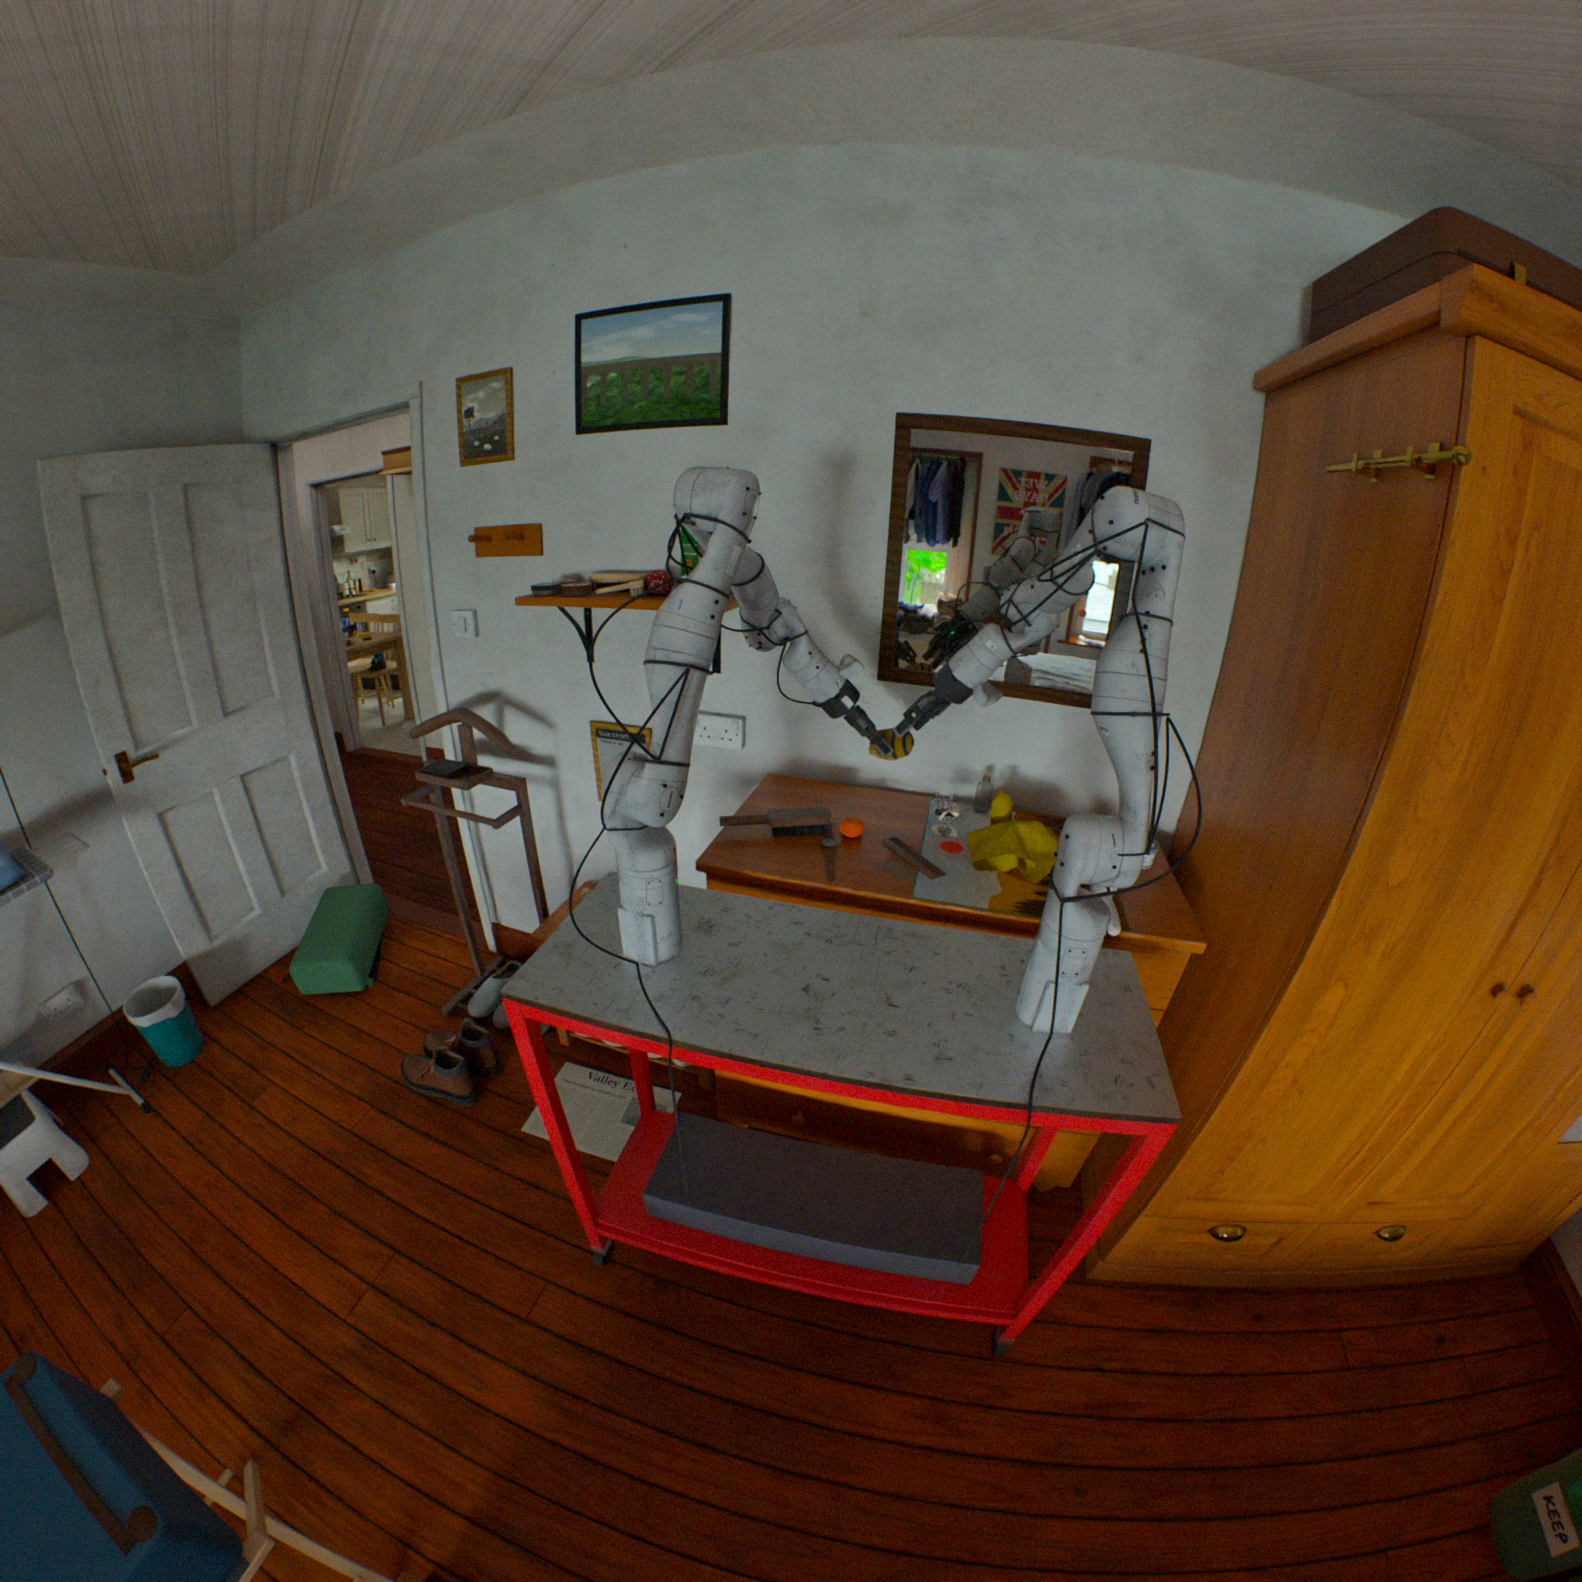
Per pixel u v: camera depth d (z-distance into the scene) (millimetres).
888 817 1441
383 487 6054
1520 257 394
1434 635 561
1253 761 1046
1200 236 888
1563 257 527
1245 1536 600
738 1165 1245
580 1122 1641
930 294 1101
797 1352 1096
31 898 1196
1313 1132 897
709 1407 970
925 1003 896
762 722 1619
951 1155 1430
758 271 1159
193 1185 1163
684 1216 1165
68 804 1317
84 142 413
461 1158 1472
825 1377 1044
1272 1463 723
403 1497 678
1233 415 1032
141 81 362
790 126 933
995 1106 735
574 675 1711
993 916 1104
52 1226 870
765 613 1024
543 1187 1434
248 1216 1144
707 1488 812
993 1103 734
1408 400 551
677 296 1222
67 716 1284
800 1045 814
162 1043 1444
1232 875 1073
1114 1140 1366
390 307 1370
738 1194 1178
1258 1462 735
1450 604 539
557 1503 746
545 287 1270
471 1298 1119
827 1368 1063
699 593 791
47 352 900
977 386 1163
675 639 796
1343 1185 928
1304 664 877
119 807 1409
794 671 1126
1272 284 883
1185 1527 654
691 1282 1241
